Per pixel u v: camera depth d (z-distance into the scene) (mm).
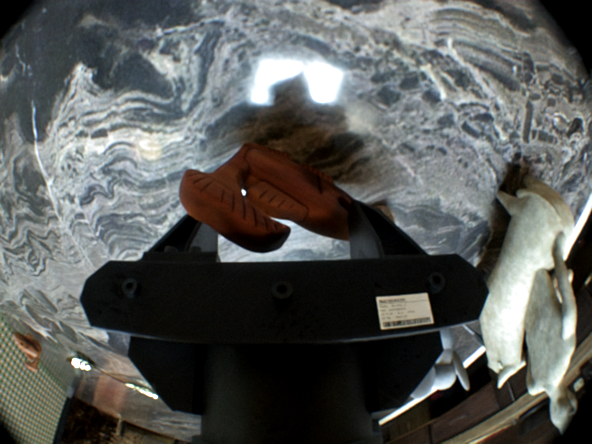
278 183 139
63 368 562
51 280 289
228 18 129
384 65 141
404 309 58
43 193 205
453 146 167
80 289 289
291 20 129
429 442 910
